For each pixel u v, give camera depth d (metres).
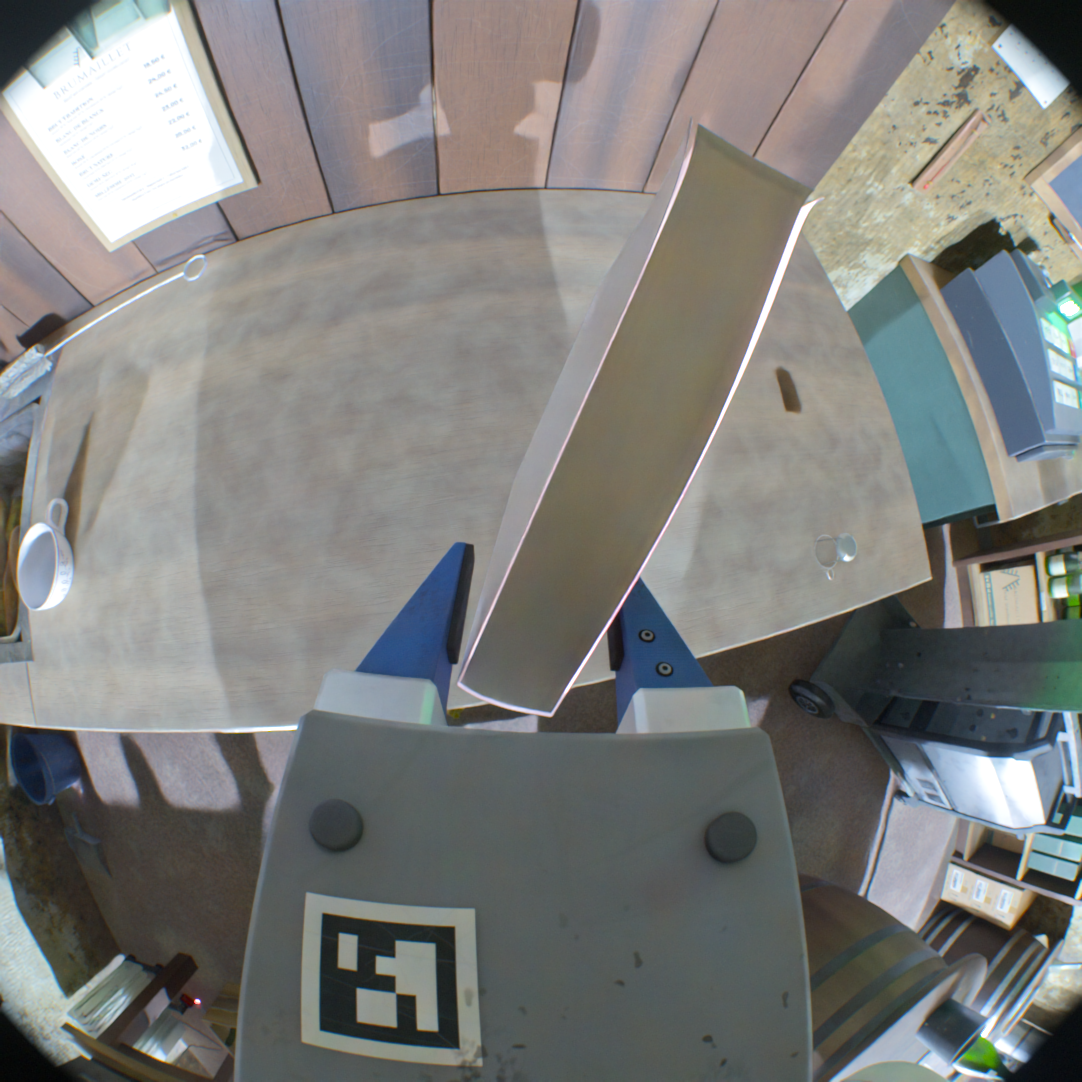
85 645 0.320
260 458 0.376
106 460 0.353
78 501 0.341
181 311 0.389
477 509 0.392
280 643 0.354
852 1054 0.327
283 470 0.377
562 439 0.082
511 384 0.414
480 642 0.095
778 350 0.462
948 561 1.537
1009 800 0.690
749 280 0.065
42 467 0.336
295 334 0.399
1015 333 0.421
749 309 0.067
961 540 1.571
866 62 0.198
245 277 0.404
